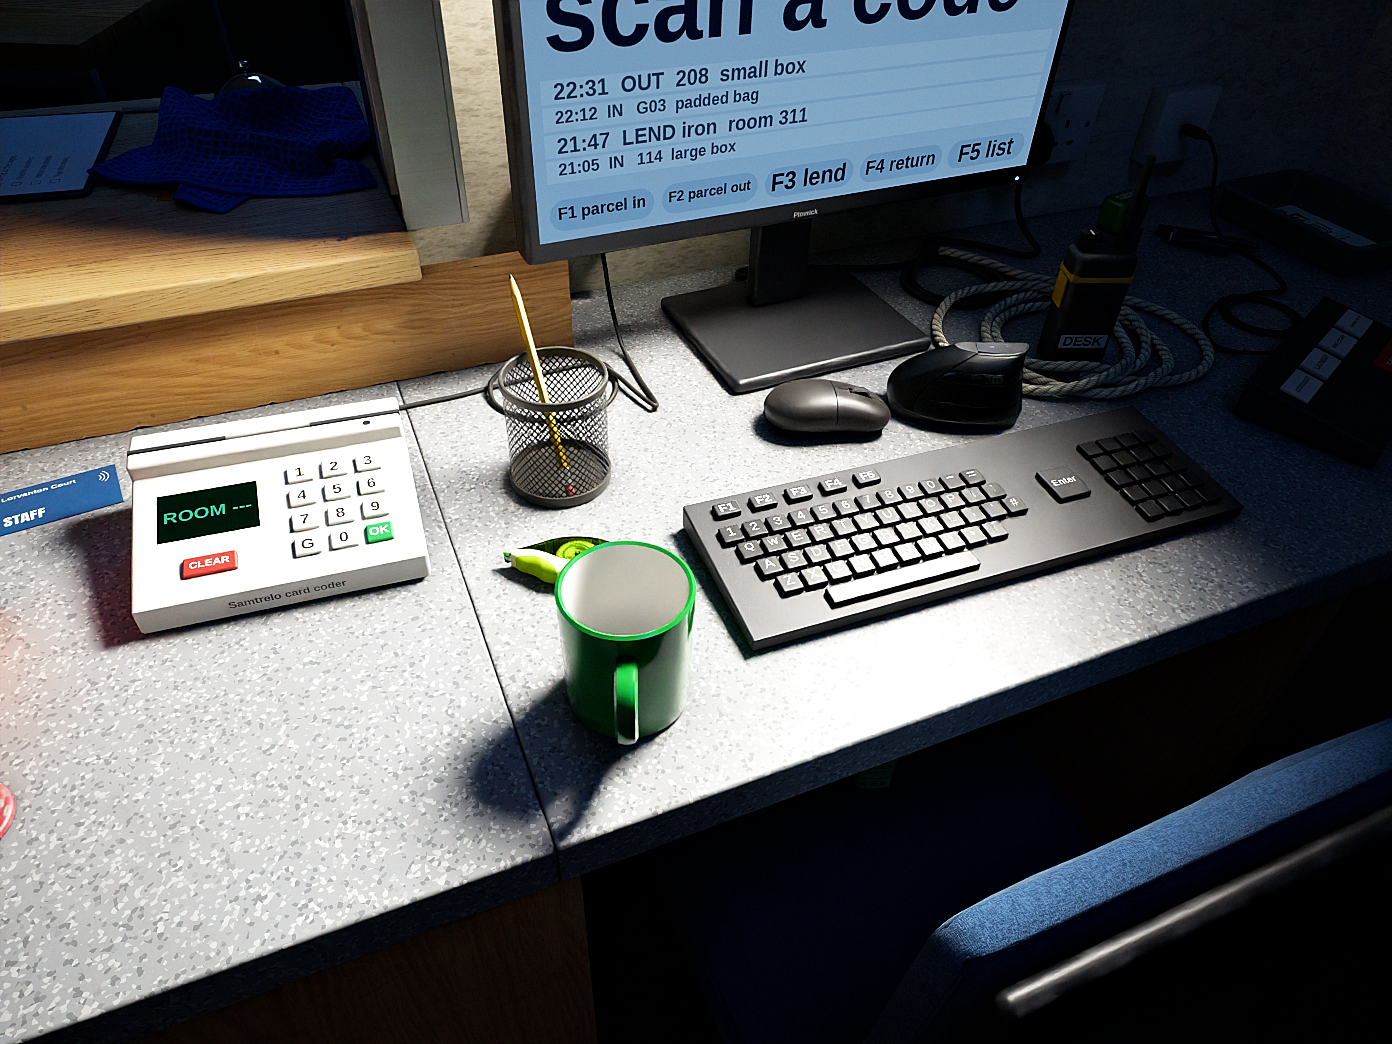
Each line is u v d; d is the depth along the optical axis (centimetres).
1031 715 126.1
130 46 253.5
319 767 56.4
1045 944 50.2
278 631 64.2
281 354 81.5
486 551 70.8
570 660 55.5
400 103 75.1
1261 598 70.1
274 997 54.4
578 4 69.1
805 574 67.2
